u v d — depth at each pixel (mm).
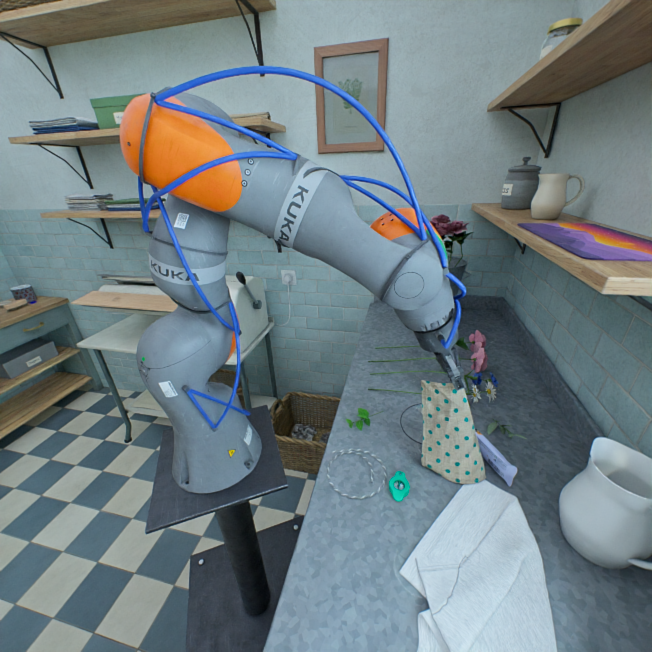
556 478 702
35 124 1445
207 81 369
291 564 564
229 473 784
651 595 507
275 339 1952
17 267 2202
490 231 1406
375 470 736
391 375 1075
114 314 2181
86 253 2001
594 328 801
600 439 564
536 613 480
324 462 761
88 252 1997
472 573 529
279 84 1351
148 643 1142
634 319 669
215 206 450
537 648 445
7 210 1998
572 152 987
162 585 1303
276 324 1901
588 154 897
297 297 1785
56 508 1627
